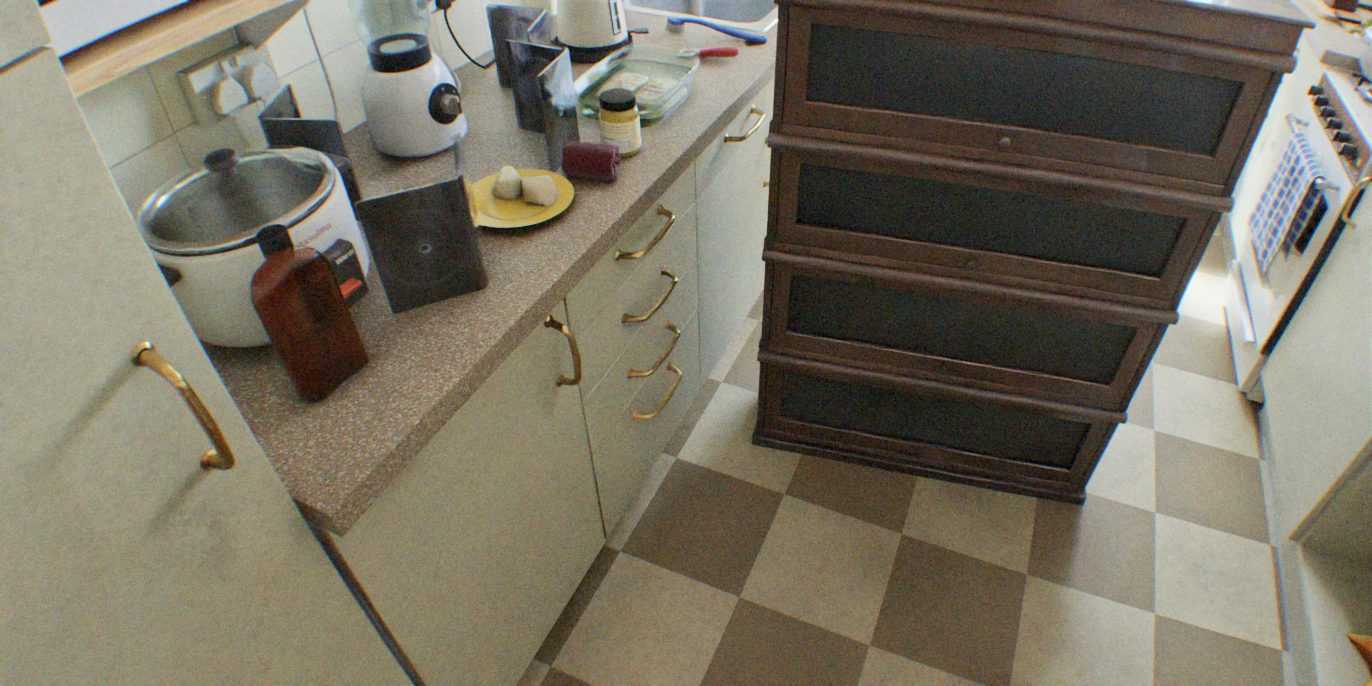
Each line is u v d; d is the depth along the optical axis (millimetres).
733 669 1522
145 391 546
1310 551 1560
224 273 800
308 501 739
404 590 942
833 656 1549
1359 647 1368
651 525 1782
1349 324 1581
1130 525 1814
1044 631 1598
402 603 944
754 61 1659
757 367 2208
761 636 1579
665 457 1941
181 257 783
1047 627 1605
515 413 1097
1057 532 1797
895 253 1526
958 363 1675
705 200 1600
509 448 1106
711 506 1829
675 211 1462
